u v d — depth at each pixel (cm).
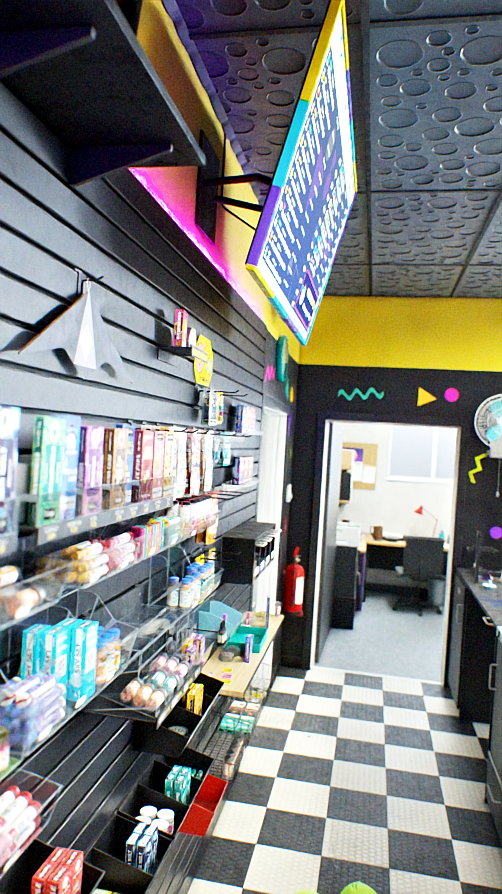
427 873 279.5
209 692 225.2
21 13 86.8
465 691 440.2
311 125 171.7
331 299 516.4
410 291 488.3
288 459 498.8
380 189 298.9
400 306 506.0
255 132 250.7
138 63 96.9
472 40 186.5
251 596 366.4
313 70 159.4
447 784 355.2
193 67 206.2
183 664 168.1
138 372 170.5
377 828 310.3
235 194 273.0
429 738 410.6
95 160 125.8
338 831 306.0
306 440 521.3
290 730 410.0
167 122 114.7
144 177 171.2
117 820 173.8
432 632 650.1
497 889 272.0
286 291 210.6
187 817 212.6
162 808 188.5
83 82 103.2
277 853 286.9
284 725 416.7
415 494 810.3
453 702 471.9
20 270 112.3
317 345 518.9
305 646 521.3
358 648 584.4
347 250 395.6
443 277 444.4
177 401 210.6
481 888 272.0
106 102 109.0
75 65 98.5
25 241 116.1
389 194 304.2
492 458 493.4
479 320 494.5
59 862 118.9
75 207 130.5
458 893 268.0
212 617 246.9
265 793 335.1
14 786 106.3
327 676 509.2
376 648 587.5
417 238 366.1
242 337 295.6
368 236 365.0
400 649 588.9
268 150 266.2
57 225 123.9
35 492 91.6
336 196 240.3
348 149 232.5
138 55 95.0
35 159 117.7
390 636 627.6
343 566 644.1
